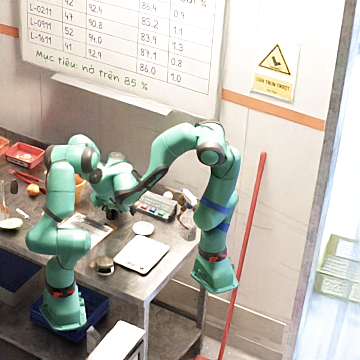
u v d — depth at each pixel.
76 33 3.923
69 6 3.865
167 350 4.154
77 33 3.920
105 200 3.409
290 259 3.952
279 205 3.832
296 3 3.298
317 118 3.508
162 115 3.824
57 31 3.976
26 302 4.384
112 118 4.088
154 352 4.137
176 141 3.182
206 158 3.142
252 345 4.358
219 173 3.259
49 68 4.117
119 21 3.763
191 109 3.801
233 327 4.367
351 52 3.312
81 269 3.571
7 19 4.124
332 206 5.617
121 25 3.769
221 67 3.605
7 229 3.734
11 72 4.287
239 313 4.285
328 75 3.384
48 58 4.089
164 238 3.782
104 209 3.794
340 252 5.134
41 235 3.135
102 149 4.222
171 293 4.467
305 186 3.708
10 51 4.219
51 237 3.136
